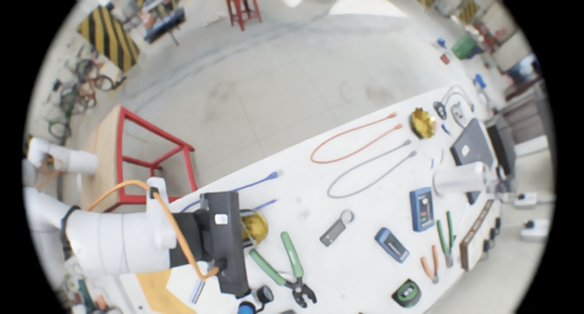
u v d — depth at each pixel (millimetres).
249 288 268
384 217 309
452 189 254
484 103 1224
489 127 444
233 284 132
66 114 954
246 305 230
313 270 290
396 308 255
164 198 123
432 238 292
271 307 271
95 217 72
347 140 345
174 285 270
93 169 329
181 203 319
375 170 331
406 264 283
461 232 287
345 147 341
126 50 990
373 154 338
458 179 231
